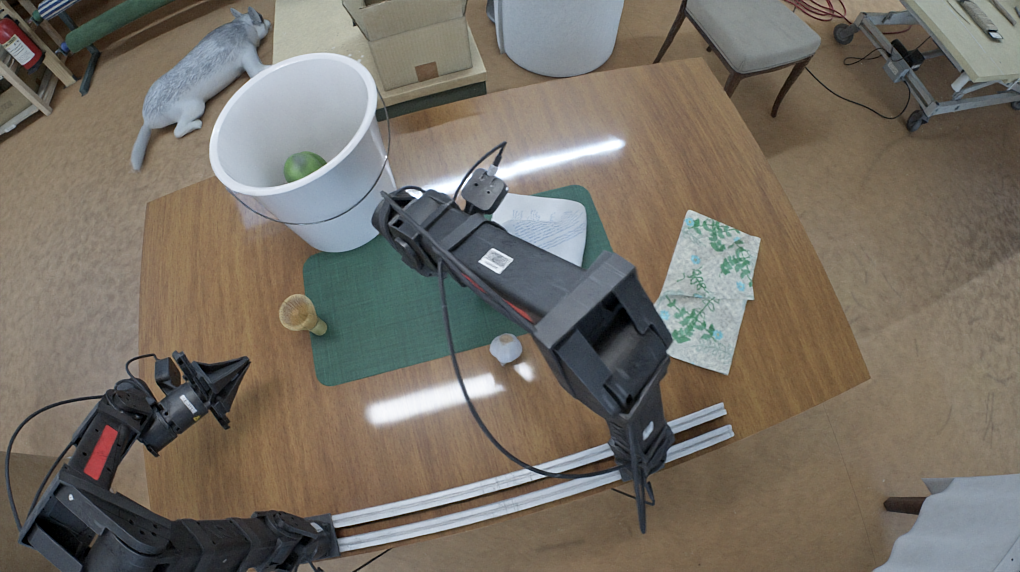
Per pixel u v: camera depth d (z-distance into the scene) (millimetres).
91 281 1631
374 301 796
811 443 1416
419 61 941
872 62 2104
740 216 859
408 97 1006
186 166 1834
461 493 671
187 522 385
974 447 1371
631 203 866
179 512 655
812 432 1430
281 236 844
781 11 1503
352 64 659
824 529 1308
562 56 1847
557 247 766
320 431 717
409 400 738
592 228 846
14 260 1676
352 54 1039
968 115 2009
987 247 1695
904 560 909
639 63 2012
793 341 770
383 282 809
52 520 264
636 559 1302
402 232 459
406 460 704
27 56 1681
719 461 1407
